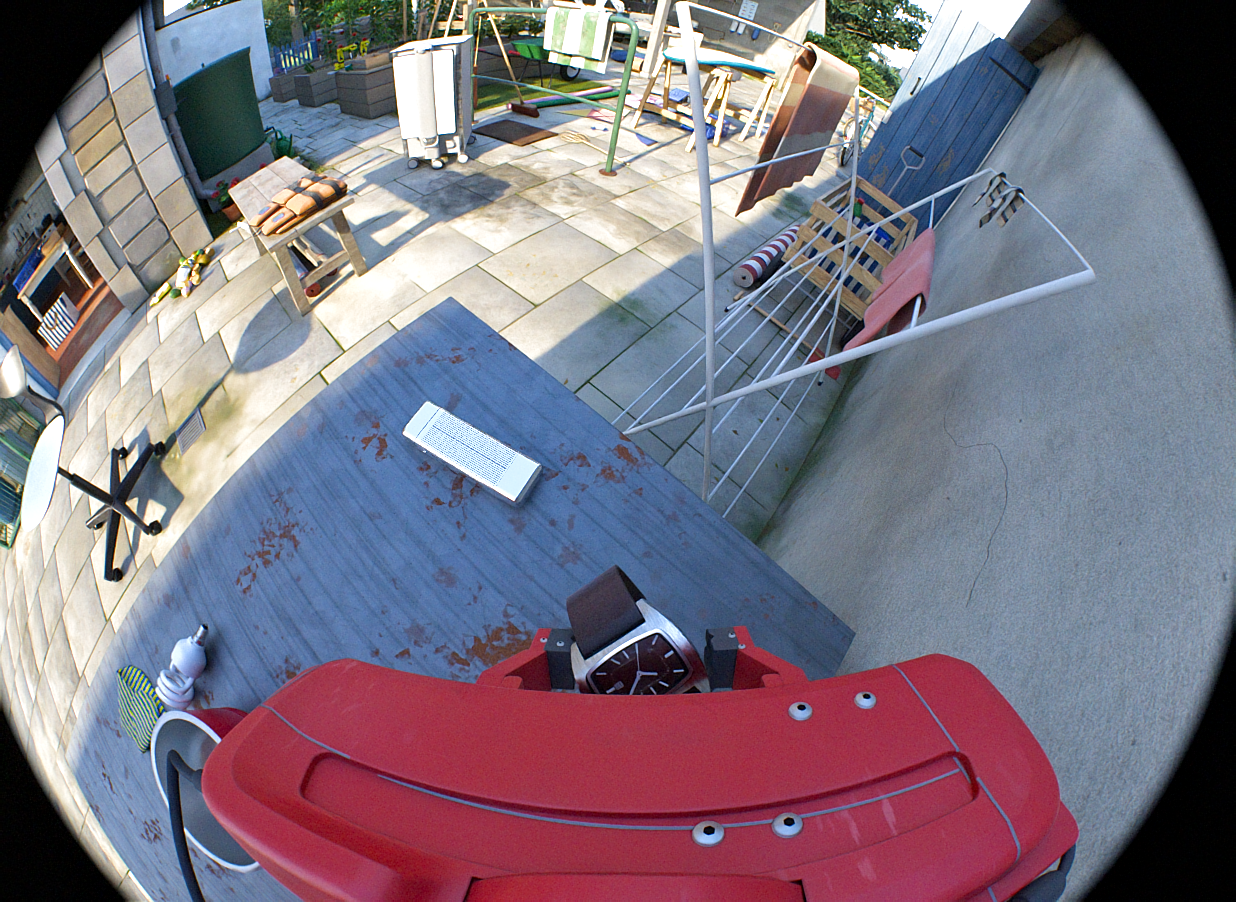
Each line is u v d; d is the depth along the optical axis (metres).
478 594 0.362
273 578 0.324
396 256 1.587
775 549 1.029
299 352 1.304
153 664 0.229
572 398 0.467
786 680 0.097
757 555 0.420
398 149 2.109
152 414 1.056
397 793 0.055
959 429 0.509
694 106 0.316
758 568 0.414
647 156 2.361
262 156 1.728
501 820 0.053
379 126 2.337
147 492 0.927
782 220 2.244
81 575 0.647
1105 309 0.199
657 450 1.348
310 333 1.349
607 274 1.686
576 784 0.062
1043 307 0.364
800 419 1.508
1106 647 0.096
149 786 0.139
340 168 1.963
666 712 0.082
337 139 2.216
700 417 1.431
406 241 1.640
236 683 0.264
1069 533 0.192
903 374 0.952
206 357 1.222
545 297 1.572
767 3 3.912
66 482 0.750
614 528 0.410
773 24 4.308
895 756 0.053
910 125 1.235
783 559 0.920
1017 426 0.351
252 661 0.281
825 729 0.068
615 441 0.452
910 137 1.295
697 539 0.418
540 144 2.259
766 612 0.394
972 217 0.970
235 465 1.074
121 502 0.789
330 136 2.256
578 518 0.409
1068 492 0.213
